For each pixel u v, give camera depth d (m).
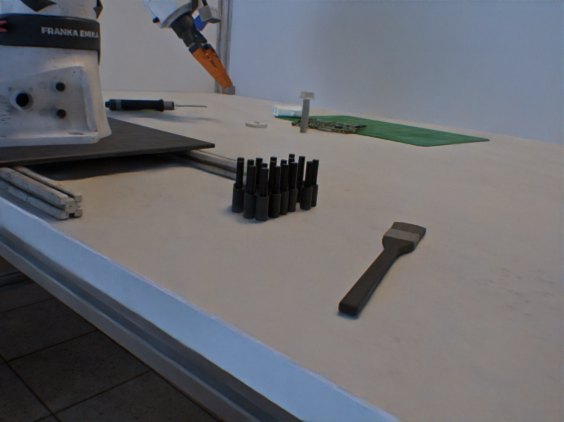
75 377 1.409
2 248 0.489
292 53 1.737
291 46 1.735
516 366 0.249
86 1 0.582
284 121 1.220
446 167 0.781
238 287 0.309
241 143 0.845
